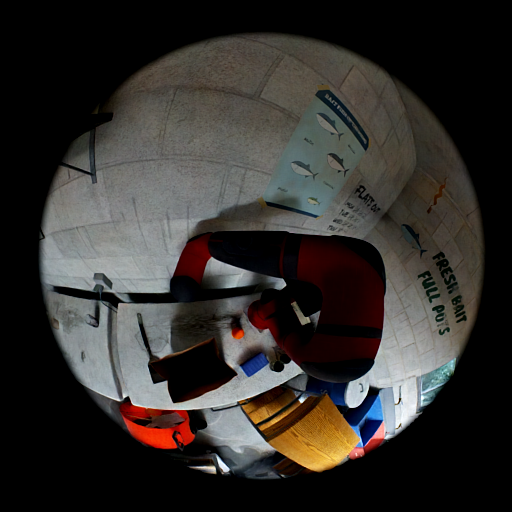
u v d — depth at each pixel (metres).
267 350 0.667
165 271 0.541
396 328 0.662
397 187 0.574
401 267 0.724
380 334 0.091
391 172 0.435
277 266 0.214
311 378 1.151
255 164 0.319
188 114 0.141
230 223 0.471
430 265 0.435
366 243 0.160
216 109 0.156
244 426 0.527
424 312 0.421
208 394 0.366
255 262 0.232
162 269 0.522
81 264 0.196
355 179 0.453
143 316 0.489
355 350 0.089
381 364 0.656
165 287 0.647
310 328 1.753
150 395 0.198
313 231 0.693
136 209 0.263
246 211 0.452
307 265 0.192
